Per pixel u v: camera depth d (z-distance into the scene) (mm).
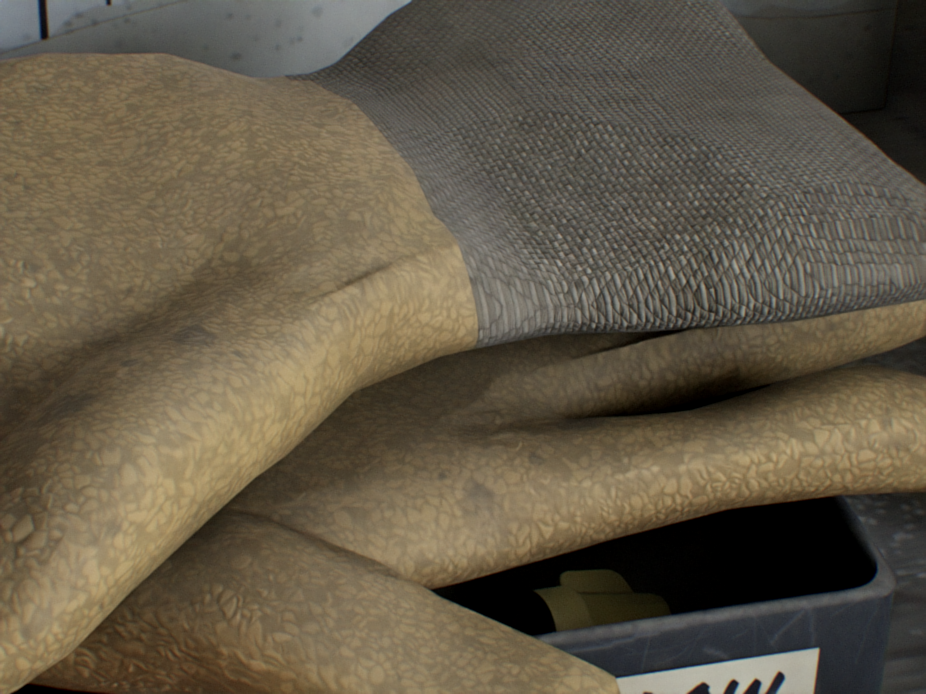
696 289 377
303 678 328
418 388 390
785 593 415
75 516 305
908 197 391
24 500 308
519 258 378
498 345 398
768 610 370
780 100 412
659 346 402
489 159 398
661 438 377
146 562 314
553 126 403
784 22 553
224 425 325
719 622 368
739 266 378
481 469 370
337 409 381
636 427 379
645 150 396
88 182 377
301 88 415
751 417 380
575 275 378
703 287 377
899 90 582
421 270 365
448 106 409
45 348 346
